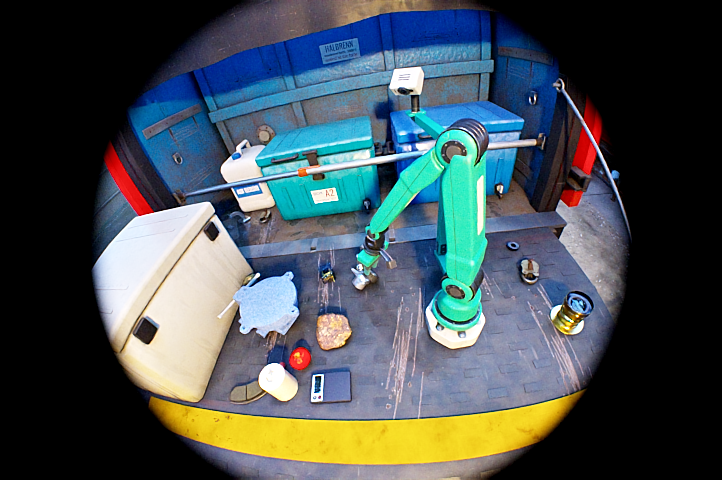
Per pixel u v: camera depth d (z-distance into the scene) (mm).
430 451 487
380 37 1173
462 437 496
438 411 556
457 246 476
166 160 1117
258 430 574
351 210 1295
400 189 489
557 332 635
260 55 1230
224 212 1571
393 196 513
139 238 716
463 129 343
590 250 1670
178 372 593
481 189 418
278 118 1478
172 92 1139
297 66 1276
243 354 764
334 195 1232
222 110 1412
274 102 1389
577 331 614
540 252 870
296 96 1368
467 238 447
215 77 1297
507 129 973
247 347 782
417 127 1024
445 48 1193
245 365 732
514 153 1044
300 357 674
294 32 682
